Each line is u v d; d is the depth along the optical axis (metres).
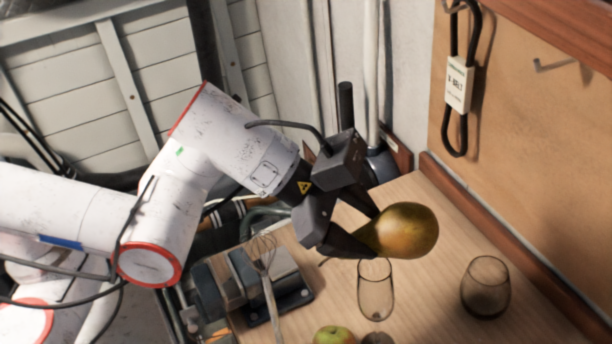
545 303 1.051
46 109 1.982
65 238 0.656
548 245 0.998
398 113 1.361
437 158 1.269
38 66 1.895
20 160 2.034
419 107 1.259
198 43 1.909
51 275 0.945
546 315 1.034
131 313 1.141
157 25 1.984
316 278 1.140
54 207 0.648
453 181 1.221
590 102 0.797
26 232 0.656
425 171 1.301
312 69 1.726
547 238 0.994
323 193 0.717
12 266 0.942
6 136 1.782
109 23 1.859
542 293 1.063
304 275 1.149
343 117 1.327
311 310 1.089
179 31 2.022
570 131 0.850
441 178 1.245
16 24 1.725
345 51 1.513
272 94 2.305
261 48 2.189
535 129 0.917
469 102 1.009
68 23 1.782
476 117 1.050
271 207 2.045
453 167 1.190
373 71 1.277
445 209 1.235
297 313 1.087
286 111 2.239
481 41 0.959
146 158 2.214
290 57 1.950
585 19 0.526
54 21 1.763
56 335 0.895
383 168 1.421
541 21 0.574
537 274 1.053
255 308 1.086
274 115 2.350
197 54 1.945
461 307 1.061
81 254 0.981
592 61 0.535
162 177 0.712
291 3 1.753
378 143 1.419
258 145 0.679
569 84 0.819
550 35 0.569
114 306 1.158
